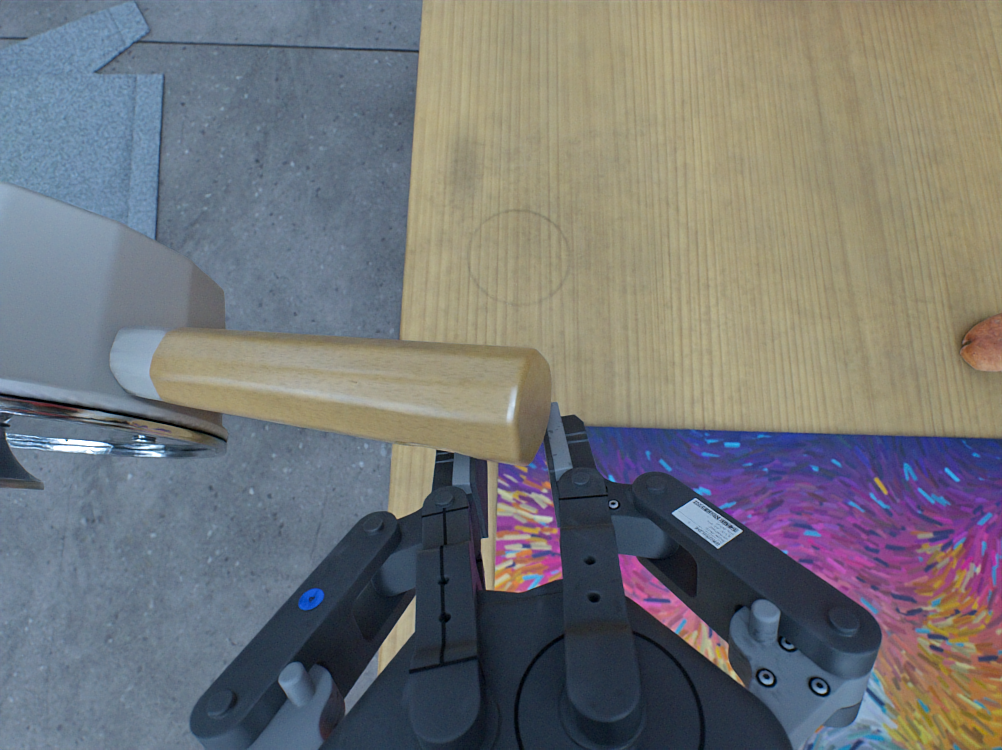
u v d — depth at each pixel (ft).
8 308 0.582
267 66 4.172
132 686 3.169
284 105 4.098
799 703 0.306
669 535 0.413
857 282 1.125
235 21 4.259
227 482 3.454
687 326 1.090
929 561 0.992
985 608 0.976
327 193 3.941
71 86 4.029
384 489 3.478
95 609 3.257
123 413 0.645
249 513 3.415
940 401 1.072
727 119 1.206
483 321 1.078
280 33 4.246
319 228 3.876
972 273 1.140
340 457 3.514
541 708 0.305
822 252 1.138
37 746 3.079
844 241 1.146
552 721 0.298
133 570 3.315
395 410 0.492
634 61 1.233
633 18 1.260
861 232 1.153
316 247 3.842
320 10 4.309
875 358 1.088
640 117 1.199
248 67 4.165
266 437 3.527
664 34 1.253
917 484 1.024
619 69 1.226
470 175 1.152
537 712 0.304
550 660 0.329
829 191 1.173
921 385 1.079
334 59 4.207
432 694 0.294
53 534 3.346
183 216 3.862
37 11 4.223
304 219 3.888
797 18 1.278
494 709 0.305
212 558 3.347
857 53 1.260
